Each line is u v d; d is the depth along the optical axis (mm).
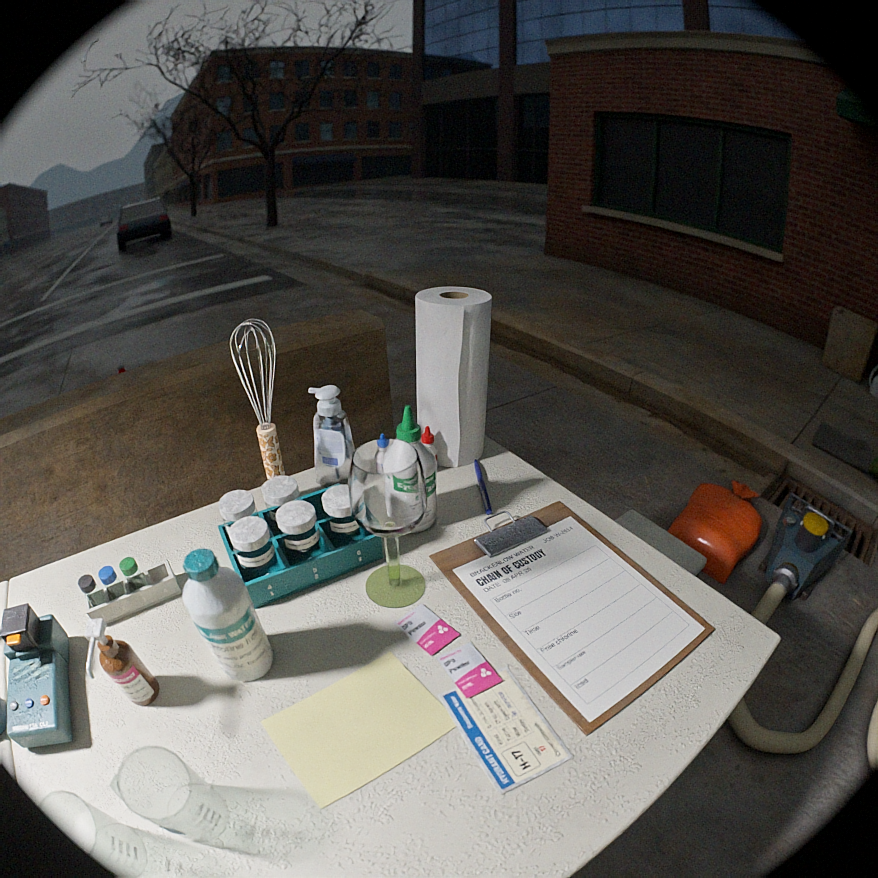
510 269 5707
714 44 3292
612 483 2013
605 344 3484
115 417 943
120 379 1001
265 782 360
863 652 1032
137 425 985
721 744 962
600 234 5948
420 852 309
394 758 397
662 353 3389
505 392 2744
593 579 598
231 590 414
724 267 4649
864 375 3422
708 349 3550
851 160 2781
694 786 871
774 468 2241
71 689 399
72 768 311
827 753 824
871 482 1945
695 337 3798
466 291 748
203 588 398
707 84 3705
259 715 427
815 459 2100
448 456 814
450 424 780
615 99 4788
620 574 603
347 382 1291
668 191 4966
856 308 3422
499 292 4685
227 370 1081
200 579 392
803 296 3933
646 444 2284
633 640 510
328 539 607
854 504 1830
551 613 554
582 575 606
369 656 506
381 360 1328
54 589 529
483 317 707
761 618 1202
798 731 925
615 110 4875
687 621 525
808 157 3193
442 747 410
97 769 322
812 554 1290
